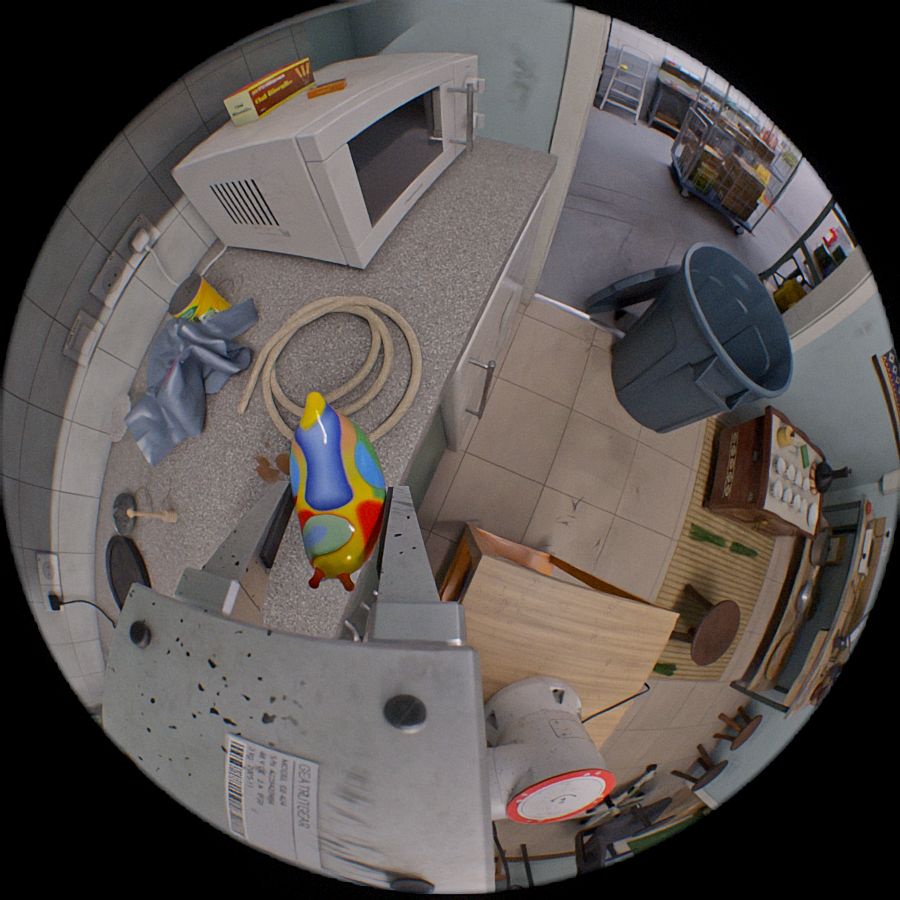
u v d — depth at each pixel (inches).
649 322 39.55
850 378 19.37
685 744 37.82
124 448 16.89
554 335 55.94
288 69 7.16
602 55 9.74
